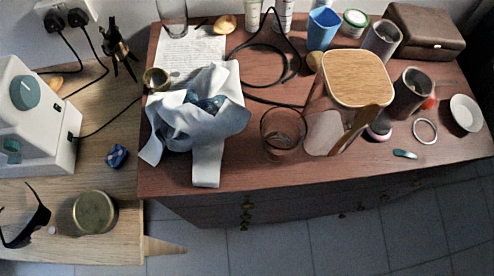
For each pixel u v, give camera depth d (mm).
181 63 621
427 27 588
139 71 747
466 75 1682
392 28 567
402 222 1304
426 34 577
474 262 1195
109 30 613
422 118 570
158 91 573
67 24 608
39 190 598
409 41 579
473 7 673
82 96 712
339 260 1231
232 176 515
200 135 486
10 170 550
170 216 1309
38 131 483
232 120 452
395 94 529
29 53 697
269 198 667
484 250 1219
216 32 641
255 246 1260
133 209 591
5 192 590
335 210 1093
